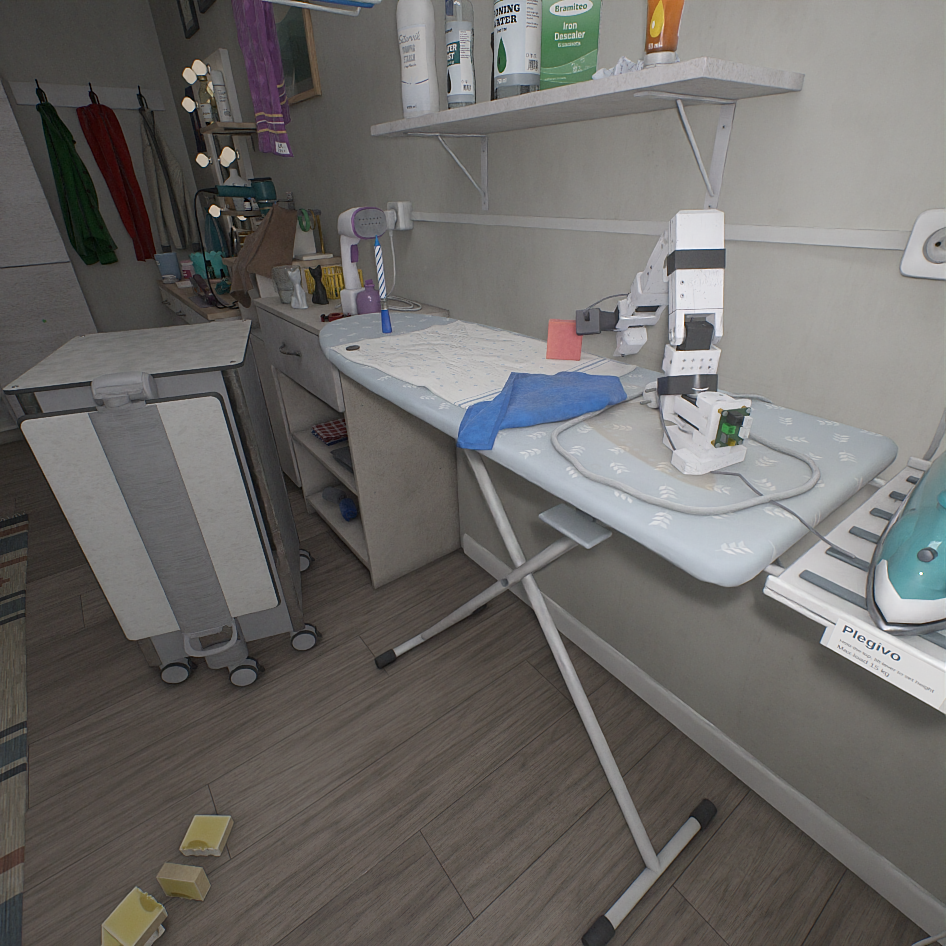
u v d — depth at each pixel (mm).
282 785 1185
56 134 2787
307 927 957
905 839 914
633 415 704
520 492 1521
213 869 1043
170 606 1203
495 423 665
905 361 699
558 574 1500
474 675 1435
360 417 1468
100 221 2997
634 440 637
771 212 771
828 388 784
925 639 380
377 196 1632
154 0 2805
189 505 1105
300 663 1488
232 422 1158
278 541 1327
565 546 832
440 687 1404
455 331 1122
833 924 939
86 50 2823
